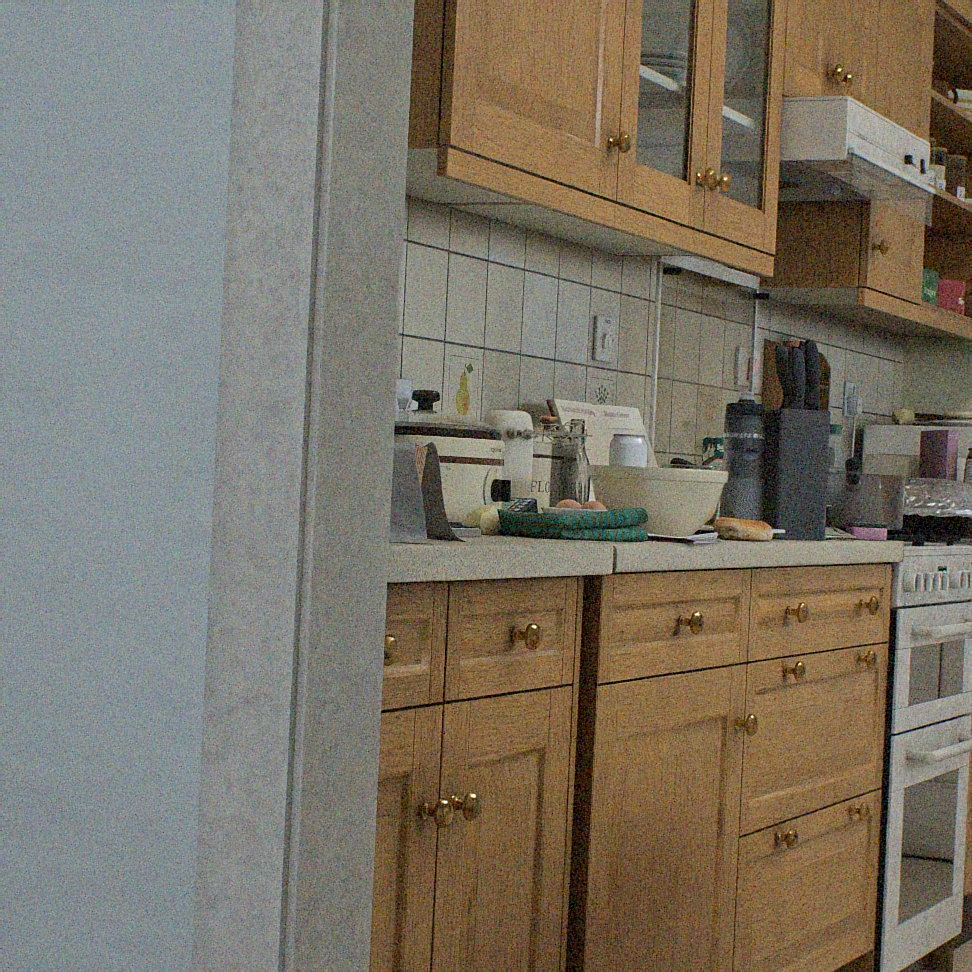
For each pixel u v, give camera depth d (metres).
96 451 1.513
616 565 3.078
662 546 3.234
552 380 4.316
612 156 3.717
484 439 3.388
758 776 3.710
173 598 1.486
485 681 2.818
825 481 3.962
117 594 1.504
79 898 1.513
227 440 1.452
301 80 1.442
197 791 1.476
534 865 2.992
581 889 3.091
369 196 1.488
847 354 5.981
